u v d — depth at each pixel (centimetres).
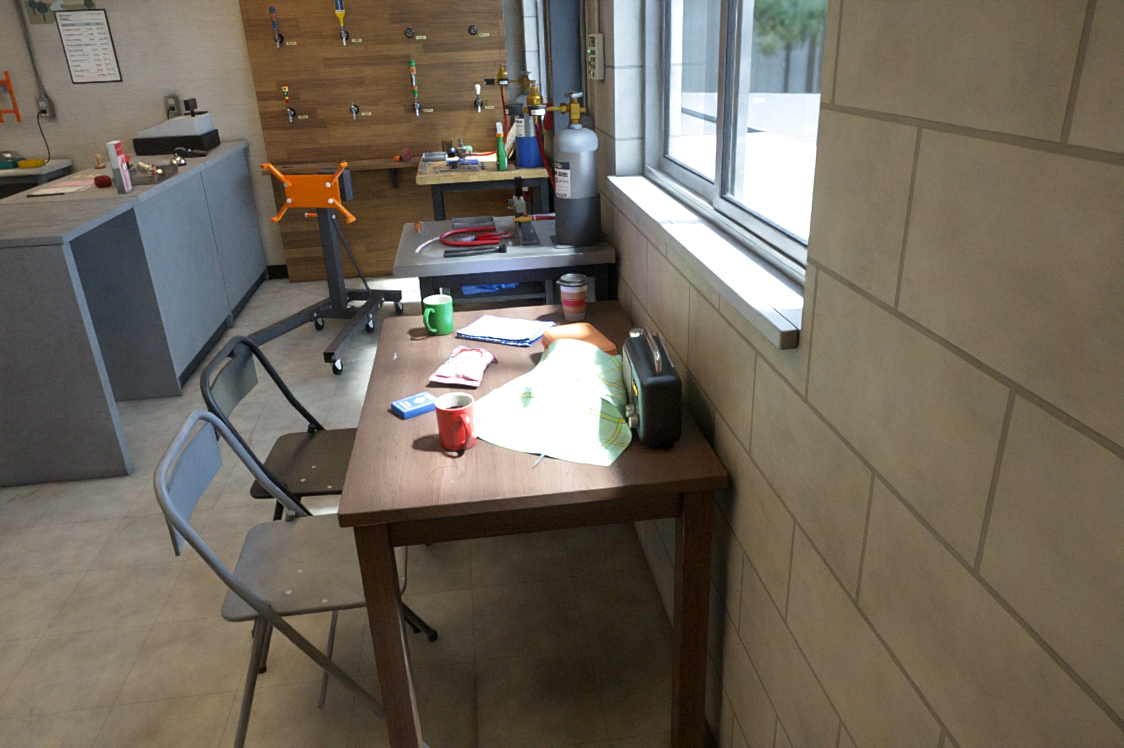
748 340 136.5
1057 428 64.6
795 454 120.0
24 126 502.7
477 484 147.8
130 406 368.5
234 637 221.4
